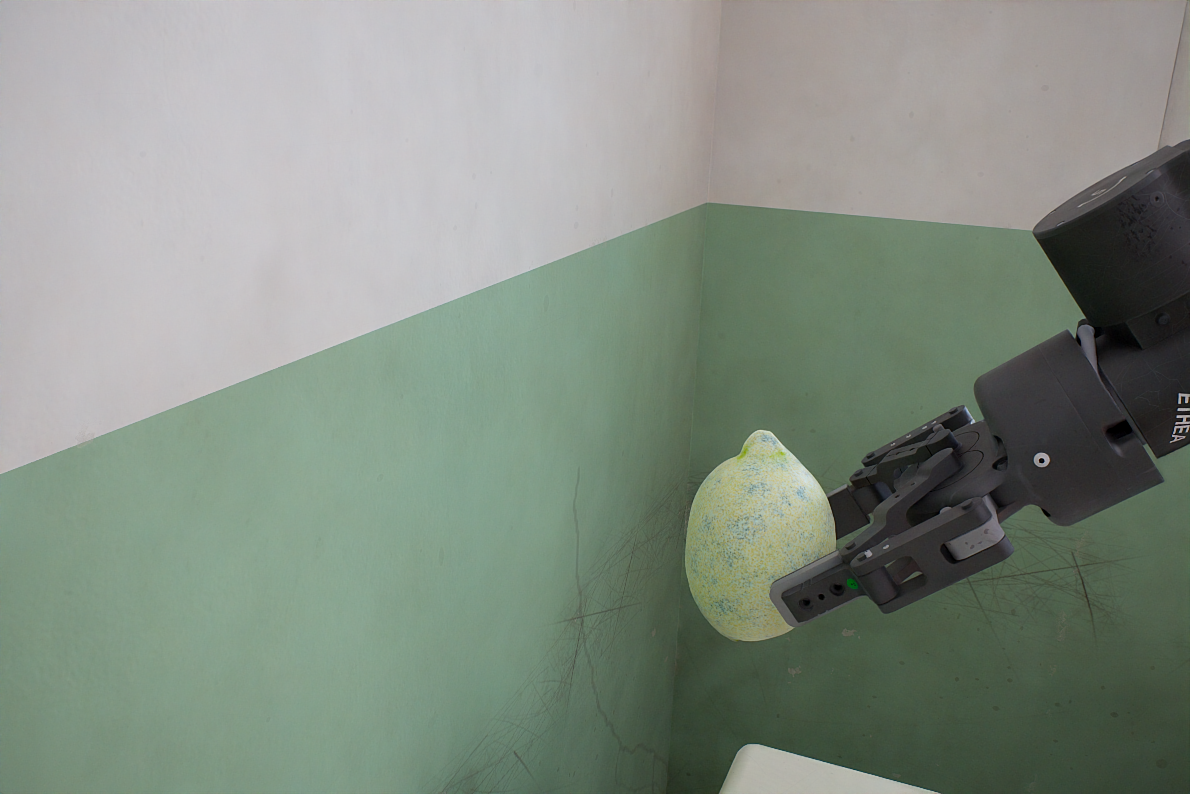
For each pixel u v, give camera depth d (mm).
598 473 883
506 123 633
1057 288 967
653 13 841
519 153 655
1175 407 414
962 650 1098
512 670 771
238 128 419
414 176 546
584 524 870
